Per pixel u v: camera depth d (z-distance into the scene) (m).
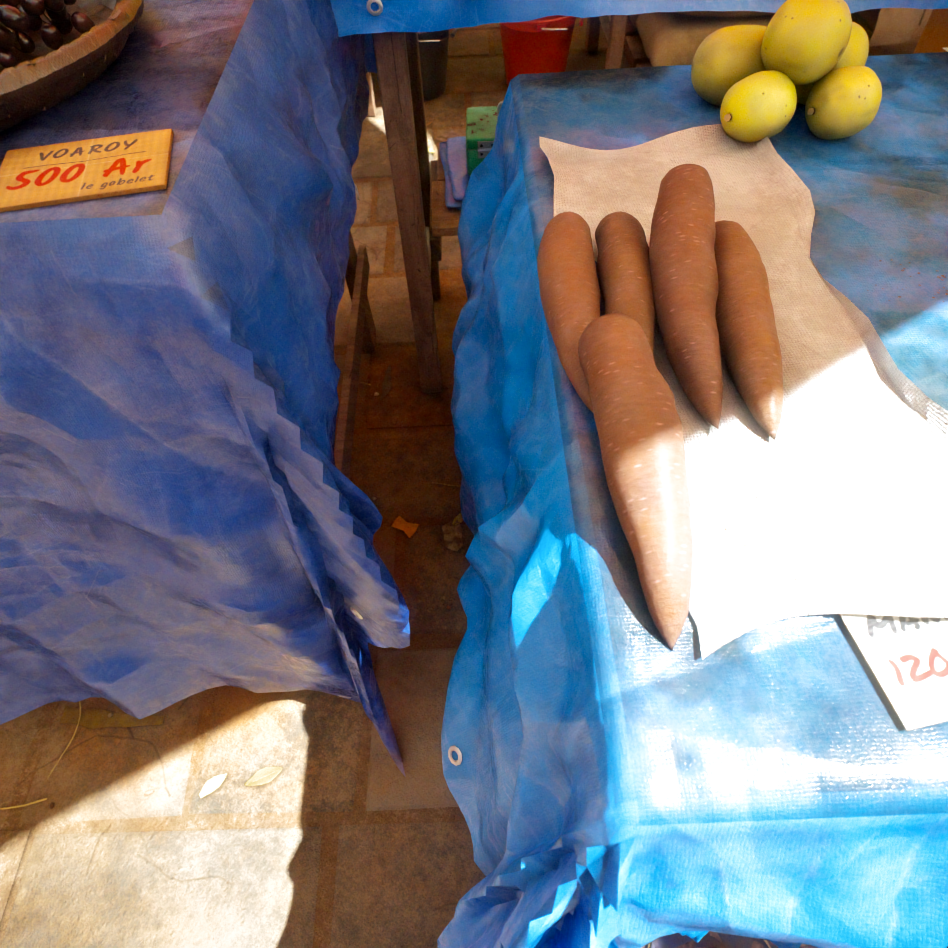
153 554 0.707
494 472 0.798
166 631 0.838
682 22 2.177
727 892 0.380
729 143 0.730
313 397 0.611
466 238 0.972
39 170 0.466
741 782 0.352
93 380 0.508
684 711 0.375
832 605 0.404
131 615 0.795
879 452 0.475
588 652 0.414
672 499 0.399
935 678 0.377
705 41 0.751
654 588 0.394
